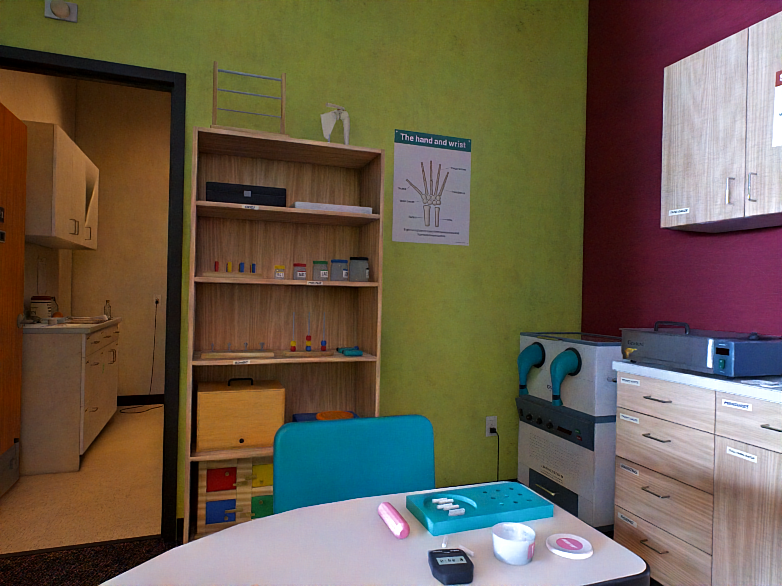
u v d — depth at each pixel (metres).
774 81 1.801
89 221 4.135
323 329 2.387
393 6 2.751
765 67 1.832
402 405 2.784
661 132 2.647
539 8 3.064
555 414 2.568
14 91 3.410
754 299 2.177
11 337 2.902
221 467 2.244
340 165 2.609
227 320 2.461
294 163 2.564
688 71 2.128
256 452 2.177
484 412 2.956
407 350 2.792
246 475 2.278
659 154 2.656
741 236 2.237
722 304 2.313
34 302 3.666
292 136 2.574
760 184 1.839
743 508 1.648
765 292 2.135
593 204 3.105
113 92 5.047
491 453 2.974
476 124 2.926
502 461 2.999
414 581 0.776
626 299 2.844
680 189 2.152
